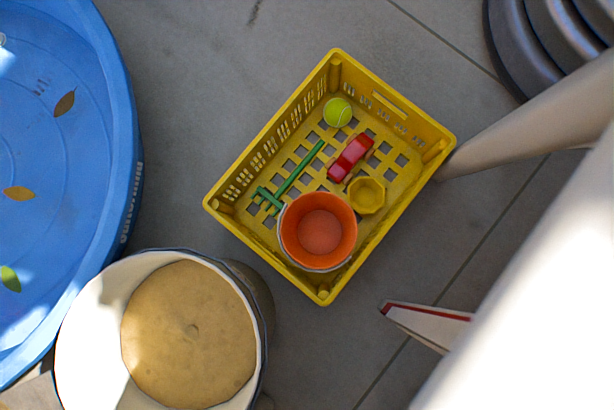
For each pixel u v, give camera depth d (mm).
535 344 144
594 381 142
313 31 908
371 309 827
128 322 669
